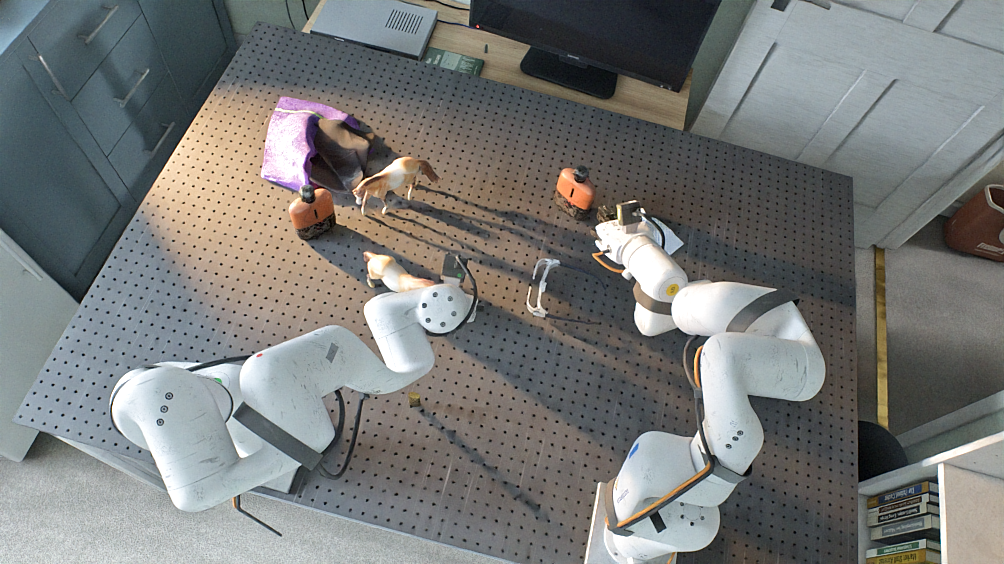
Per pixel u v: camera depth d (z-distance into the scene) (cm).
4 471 192.6
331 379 82.9
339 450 130.5
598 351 147.0
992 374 249.5
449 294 99.5
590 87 215.1
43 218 189.9
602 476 134.3
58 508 190.0
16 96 167.8
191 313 139.7
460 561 197.1
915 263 269.6
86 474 195.2
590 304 152.2
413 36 211.1
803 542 132.8
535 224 160.5
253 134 162.9
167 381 72.6
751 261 163.2
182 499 72.5
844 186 178.4
